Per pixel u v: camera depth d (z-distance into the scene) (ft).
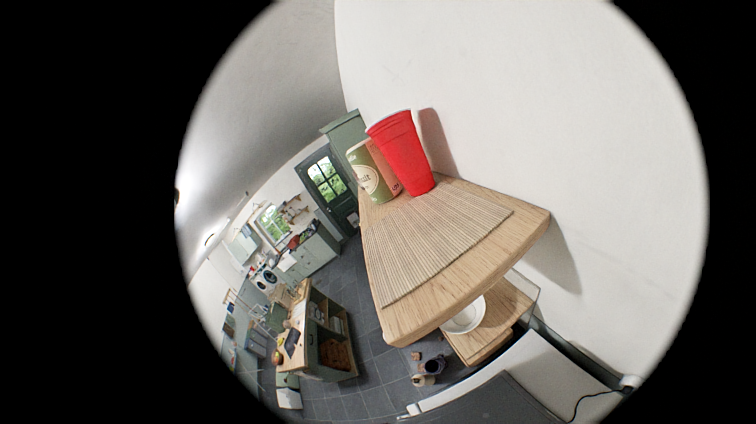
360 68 1.498
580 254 0.536
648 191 0.185
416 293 0.528
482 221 0.698
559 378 0.690
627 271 0.307
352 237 12.991
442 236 0.716
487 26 0.290
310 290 4.740
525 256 0.975
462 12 0.287
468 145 0.854
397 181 1.324
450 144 1.005
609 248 0.380
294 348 2.292
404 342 0.417
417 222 0.881
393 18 0.492
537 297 1.072
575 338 0.780
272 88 1.498
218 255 3.976
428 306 0.471
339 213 11.926
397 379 3.362
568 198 0.488
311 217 10.665
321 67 2.209
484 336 1.054
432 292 0.512
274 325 2.608
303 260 9.446
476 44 0.381
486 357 1.698
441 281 0.539
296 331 2.893
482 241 0.622
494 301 1.296
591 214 0.418
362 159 1.080
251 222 7.352
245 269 6.603
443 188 1.102
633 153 0.197
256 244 7.291
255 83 0.911
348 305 6.892
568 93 0.280
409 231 0.839
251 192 6.093
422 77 0.761
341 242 12.644
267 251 8.747
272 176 7.869
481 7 0.232
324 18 0.786
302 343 2.505
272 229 35.640
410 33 0.534
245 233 5.322
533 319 1.442
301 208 10.010
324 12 0.650
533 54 0.274
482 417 0.375
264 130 2.638
